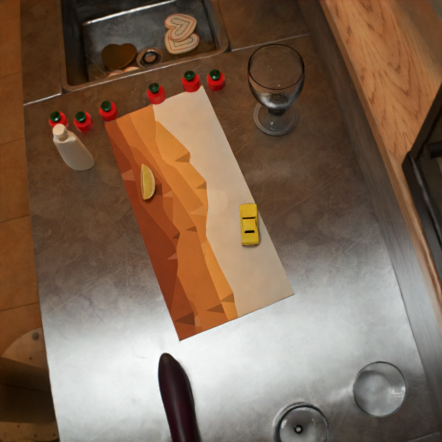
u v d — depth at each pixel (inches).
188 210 38.45
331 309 35.43
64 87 43.28
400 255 33.83
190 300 36.23
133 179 39.63
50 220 39.23
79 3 52.73
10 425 65.75
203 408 33.88
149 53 53.09
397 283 35.64
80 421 34.09
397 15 32.78
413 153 26.63
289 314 35.55
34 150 41.42
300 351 34.66
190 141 40.33
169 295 36.46
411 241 29.06
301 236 37.32
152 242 37.84
